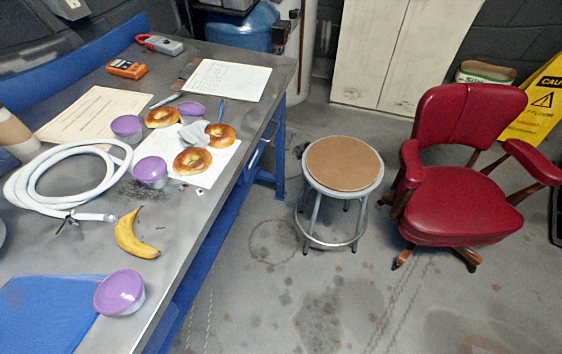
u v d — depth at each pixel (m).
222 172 0.807
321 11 2.315
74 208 0.719
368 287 1.517
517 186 1.983
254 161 1.055
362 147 1.303
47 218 0.701
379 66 2.074
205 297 1.458
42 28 0.960
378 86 2.188
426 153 2.155
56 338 0.546
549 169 1.225
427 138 1.363
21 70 0.932
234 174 0.808
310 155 1.261
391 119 2.391
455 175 1.463
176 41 1.197
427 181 1.427
